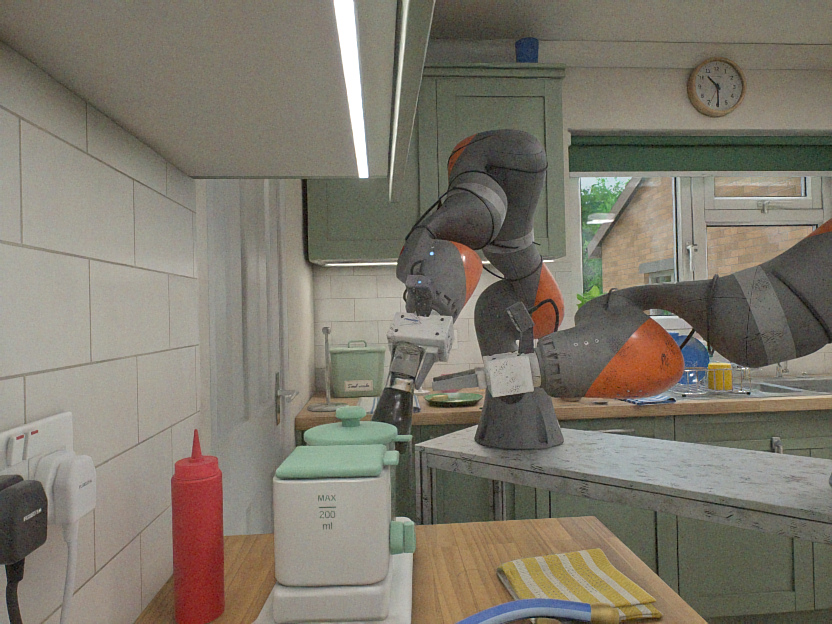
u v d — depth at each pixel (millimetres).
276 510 528
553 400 2030
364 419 1821
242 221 1272
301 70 476
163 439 701
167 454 713
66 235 493
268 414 1479
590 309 850
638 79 2551
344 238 2125
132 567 607
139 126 605
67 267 494
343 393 2205
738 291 739
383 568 530
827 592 1984
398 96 458
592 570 677
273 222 1610
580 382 810
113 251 580
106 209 567
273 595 524
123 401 595
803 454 1982
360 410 701
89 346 528
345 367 2201
